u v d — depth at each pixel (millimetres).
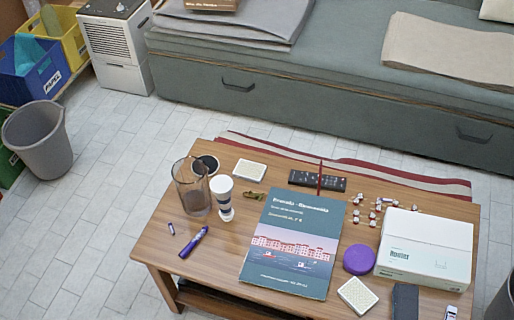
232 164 1429
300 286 1134
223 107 2126
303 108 1959
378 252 1167
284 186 1365
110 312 1546
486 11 1867
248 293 1146
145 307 1558
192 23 1859
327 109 1916
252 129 2110
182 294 1452
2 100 2095
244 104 2064
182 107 2229
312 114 1967
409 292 1083
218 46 1862
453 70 1636
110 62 2175
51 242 1743
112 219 1811
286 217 1273
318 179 1276
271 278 1153
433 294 1115
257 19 1851
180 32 1882
